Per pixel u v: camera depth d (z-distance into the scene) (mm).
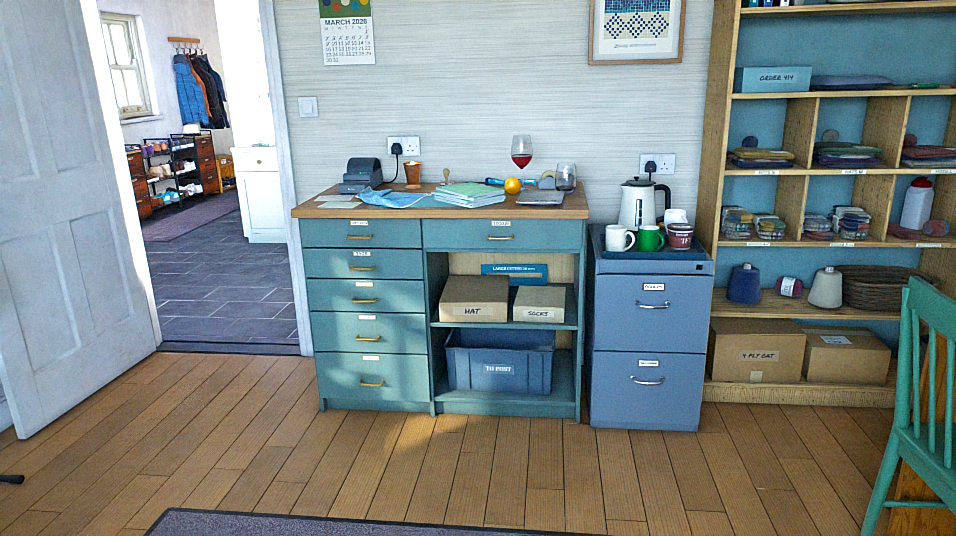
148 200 6166
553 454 2336
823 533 1914
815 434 2415
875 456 2273
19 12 2436
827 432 2425
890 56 2436
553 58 2615
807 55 2469
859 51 2443
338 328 2510
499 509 2055
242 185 5095
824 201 2634
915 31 2399
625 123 2662
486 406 2598
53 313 2644
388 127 2788
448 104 2725
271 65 2751
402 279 2422
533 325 2426
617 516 2009
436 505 2082
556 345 2983
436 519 2018
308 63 2742
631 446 2375
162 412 2699
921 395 1717
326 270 2437
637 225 2523
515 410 2587
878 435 2397
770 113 2552
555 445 2390
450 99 2718
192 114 7211
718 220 2404
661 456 2307
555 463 2283
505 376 2577
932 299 1435
